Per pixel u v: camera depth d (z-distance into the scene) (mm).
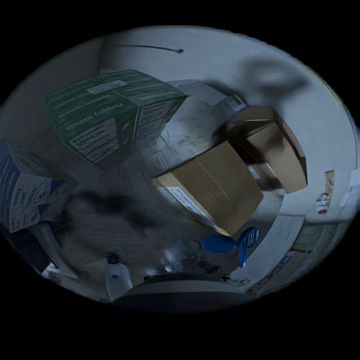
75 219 129
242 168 171
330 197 272
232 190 153
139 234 159
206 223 173
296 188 232
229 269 191
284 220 824
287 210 808
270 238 762
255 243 245
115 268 98
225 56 159
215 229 163
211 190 141
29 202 67
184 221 190
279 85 175
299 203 612
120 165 177
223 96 359
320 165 296
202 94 307
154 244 161
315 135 232
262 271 365
